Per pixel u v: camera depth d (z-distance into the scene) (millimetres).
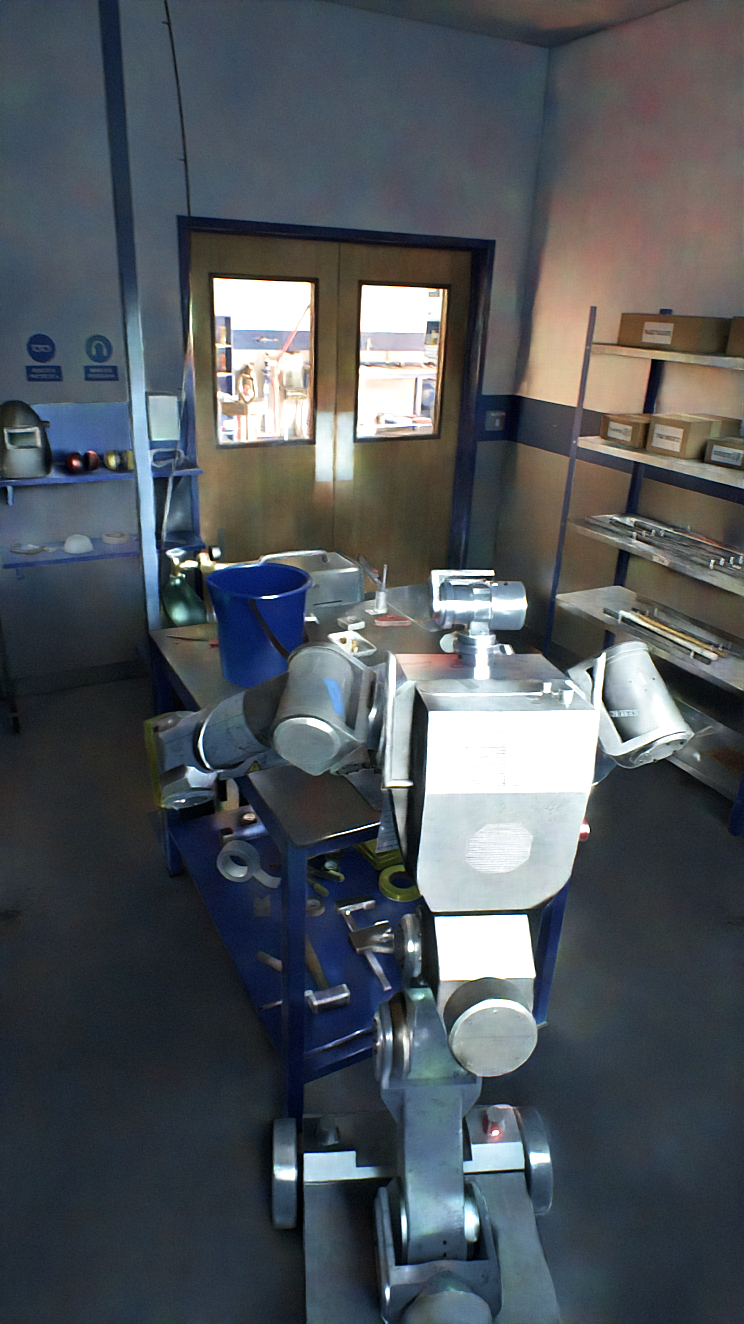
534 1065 2134
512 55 3817
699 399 3441
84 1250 1685
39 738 3554
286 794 1702
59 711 3783
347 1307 1459
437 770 948
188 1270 1658
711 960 2501
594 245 3824
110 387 3564
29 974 2347
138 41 3143
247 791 1788
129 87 3185
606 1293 1649
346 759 1287
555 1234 1750
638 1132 1972
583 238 3878
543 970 2153
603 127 3669
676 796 3328
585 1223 1773
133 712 3801
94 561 3818
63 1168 1839
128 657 4075
